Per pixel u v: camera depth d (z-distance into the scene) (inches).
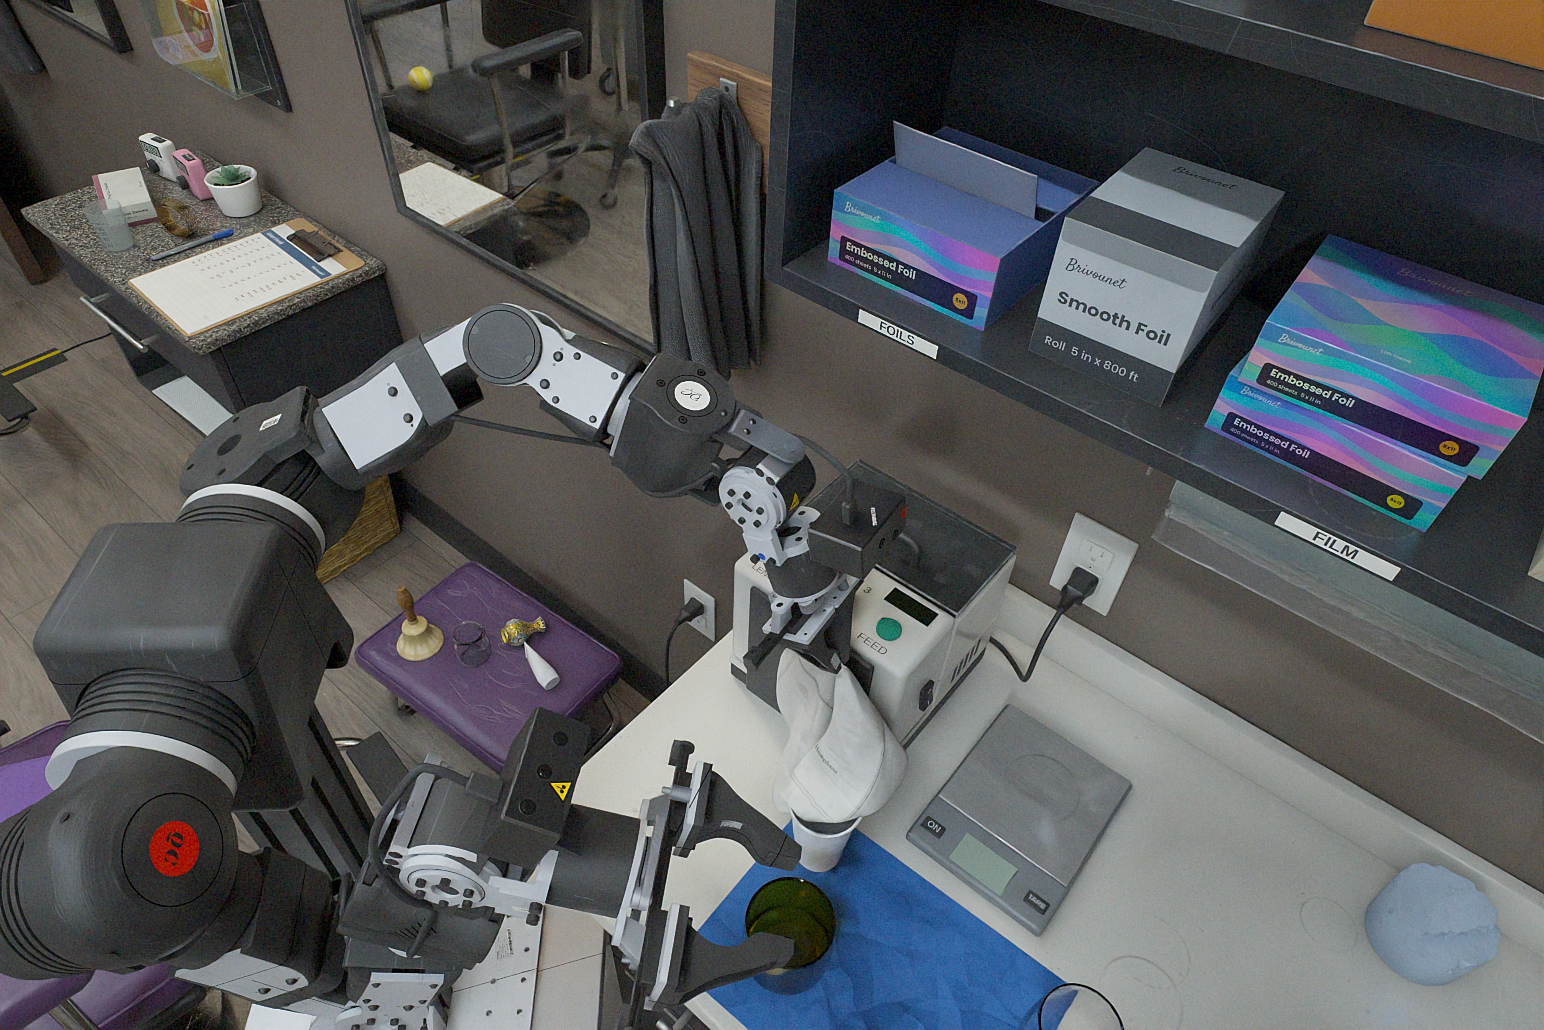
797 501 28.38
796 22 24.87
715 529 58.46
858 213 28.51
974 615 37.86
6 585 83.94
